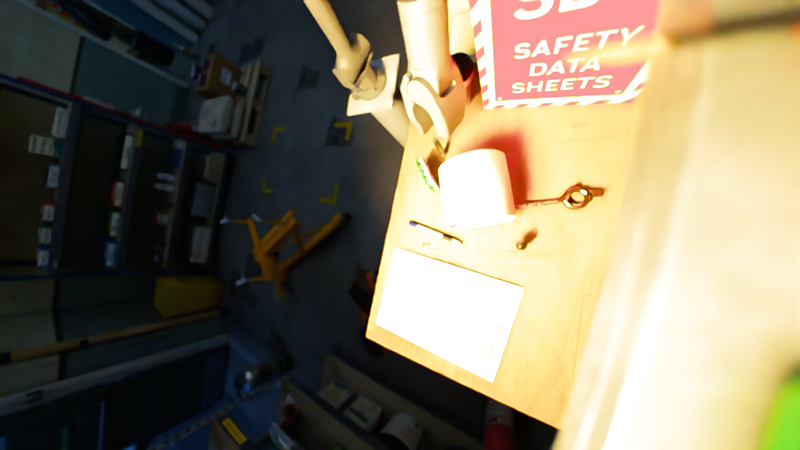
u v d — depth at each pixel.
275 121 2.334
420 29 0.275
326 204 1.897
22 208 1.658
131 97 3.134
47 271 1.675
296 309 1.998
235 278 2.513
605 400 0.085
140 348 1.859
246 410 2.296
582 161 0.394
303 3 2.269
